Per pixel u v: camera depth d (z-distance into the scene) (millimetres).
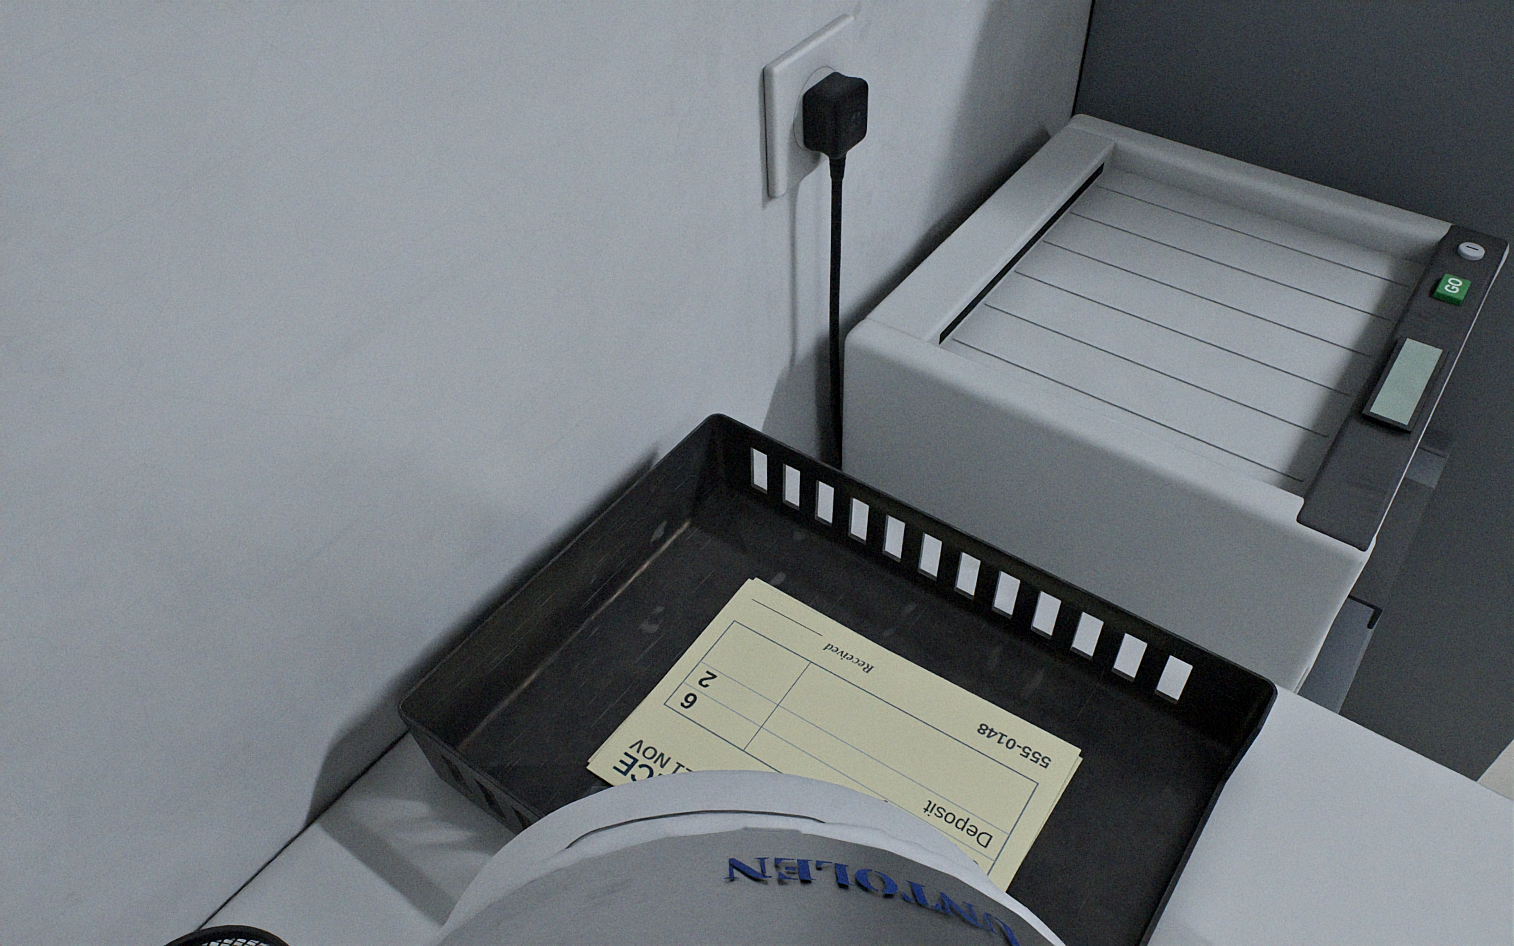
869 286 863
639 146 568
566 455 627
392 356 489
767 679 615
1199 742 583
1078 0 972
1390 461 667
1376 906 526
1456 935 516
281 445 460
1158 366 770
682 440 660
